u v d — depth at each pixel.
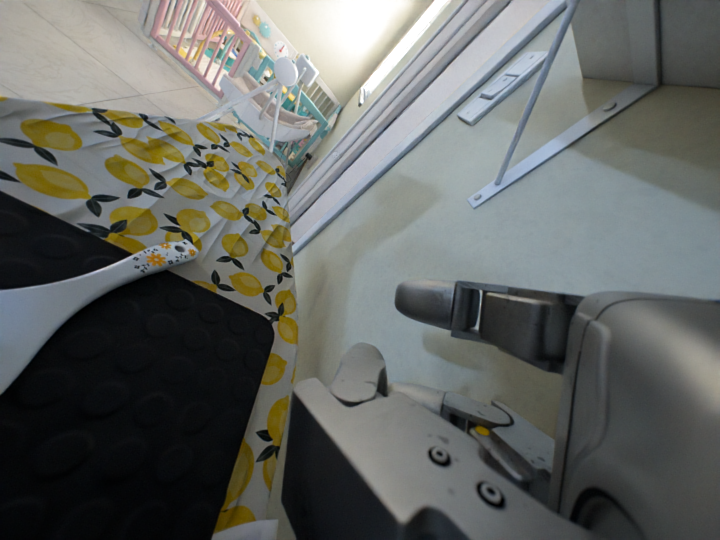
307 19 2.599
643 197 0.151
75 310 0.136
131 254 0.175
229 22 1.646
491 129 0.320
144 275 0.169
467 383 0.164
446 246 0.255
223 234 0.252
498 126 0.312
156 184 0.225
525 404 0.136
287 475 0.051
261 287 0.254
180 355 0.165
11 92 0.931
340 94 3.063
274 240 0.308
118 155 0.212
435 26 1.255
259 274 0.261
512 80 0.336
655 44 0.168
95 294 0.145
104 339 0.142
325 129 2.125
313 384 0.055
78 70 1.195
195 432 0.150
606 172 0.177
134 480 0.123
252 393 0.187
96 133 0.207
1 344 0.113
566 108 0.242
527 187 0.221
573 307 0.076
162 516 0.124
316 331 0.353
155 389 0.147
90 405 0.125
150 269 0.171
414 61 1.114
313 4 2.524
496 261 0.201
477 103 0.375
